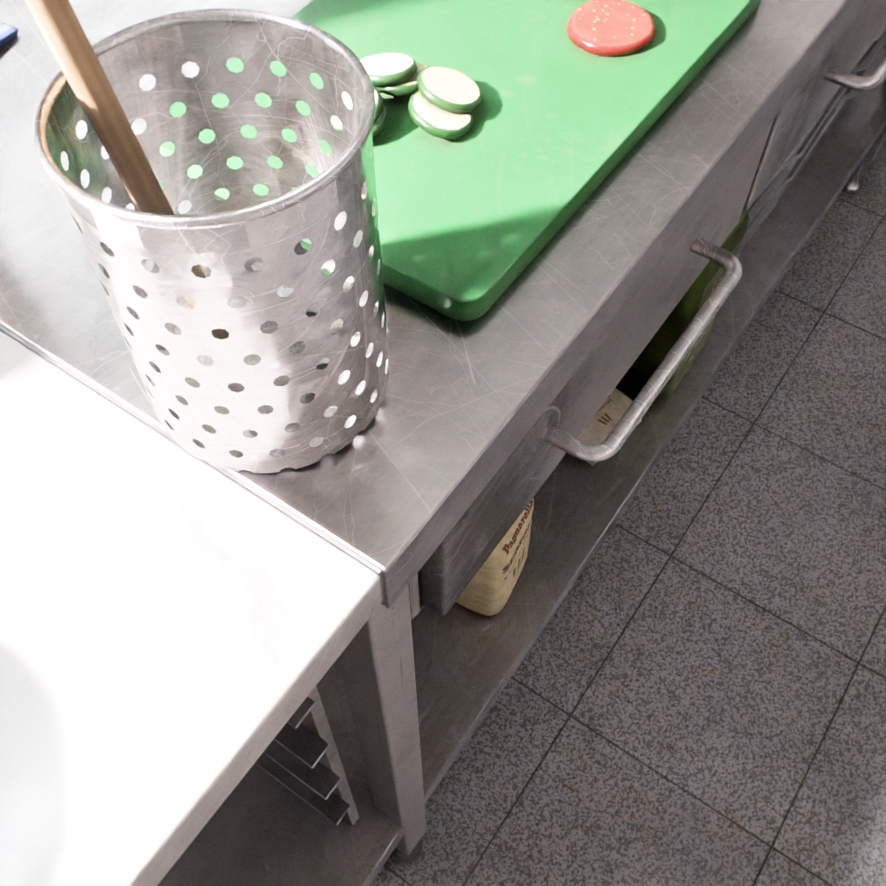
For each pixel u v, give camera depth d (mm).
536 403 540
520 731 1317
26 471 487
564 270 566
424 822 1130
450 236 556
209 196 489
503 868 1220
